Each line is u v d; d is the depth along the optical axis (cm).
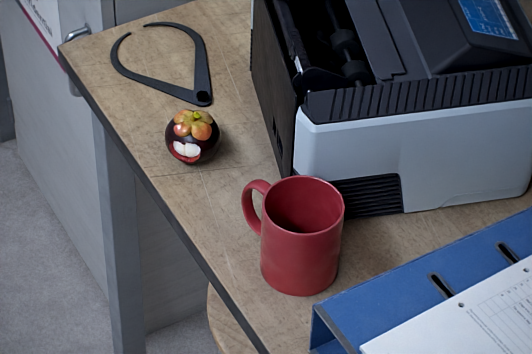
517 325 123.7
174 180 146.3
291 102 134.6
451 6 136.8
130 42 162.0
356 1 142.3
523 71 135.1
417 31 138.8
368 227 142.2
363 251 139.9
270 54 142.9
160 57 160.2
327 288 136.3
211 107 154.4
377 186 139.2
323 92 132.0
